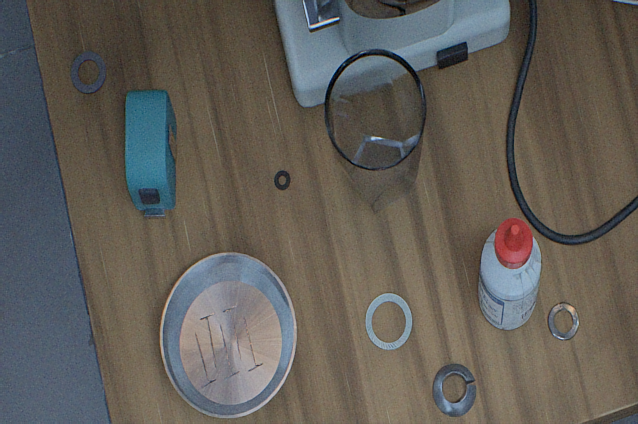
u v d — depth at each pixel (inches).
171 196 60.07
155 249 60.90
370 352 60.22
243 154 61.44
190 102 61.77
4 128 93.29
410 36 59.49
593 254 60.71
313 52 59.91
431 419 59.81
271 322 59.99
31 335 91.42
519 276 56.53
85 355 91.22
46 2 62.44
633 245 60.75
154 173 58.93
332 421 59.84
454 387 59.99
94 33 62.23
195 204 61.15
